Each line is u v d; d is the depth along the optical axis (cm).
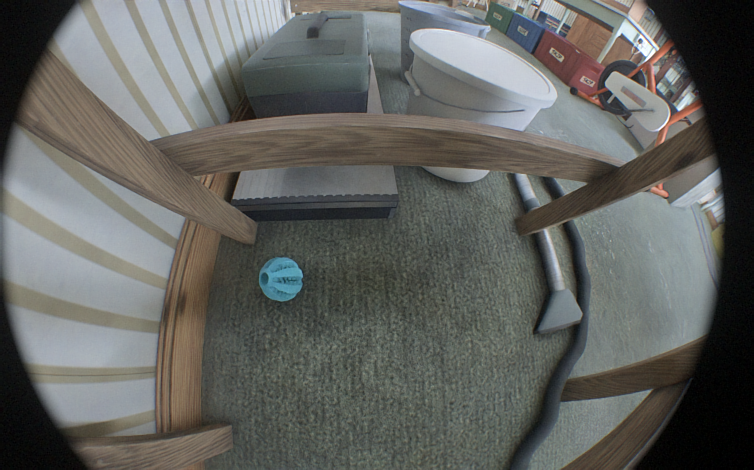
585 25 156.2
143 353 18.0
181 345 24.3
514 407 26.2
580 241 38.3
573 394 22.8
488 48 33.5
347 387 28.7
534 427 23.8
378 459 23.2
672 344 24.7
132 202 18.9
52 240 8.4
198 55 26.2
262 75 27.0
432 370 30.1
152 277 22.1
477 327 33.2
